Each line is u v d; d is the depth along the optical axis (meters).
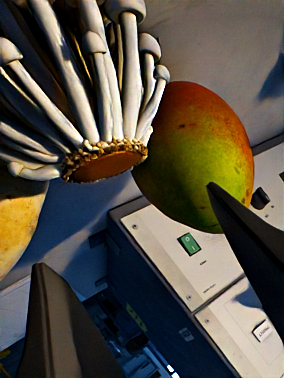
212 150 0.178
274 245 0.072
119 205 0.374
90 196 0.312
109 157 0.141
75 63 0.121
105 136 0.133
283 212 0.487
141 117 0.145
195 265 0.393
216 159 0.179
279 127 0.505
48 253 0.364
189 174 0.179
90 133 0.129
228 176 0.185
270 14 0.245
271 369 0.409
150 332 0.649
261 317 0.421
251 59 0.283
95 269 0.538
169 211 0.206
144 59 0.150
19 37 0.108
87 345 0.083
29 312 0.072
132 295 0.551
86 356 0.080
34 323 0.070
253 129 0.439
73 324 0.081
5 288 0.371
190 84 0.192
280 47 0.296
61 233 0.342
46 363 0.064
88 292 0.647
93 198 0.320
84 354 0.079
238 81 0.302
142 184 0.205
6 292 0.377
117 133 0.137
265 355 0.410
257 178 0.478
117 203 0.366
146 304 0.511
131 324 3.815
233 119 0.194
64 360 0.069
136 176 0.207
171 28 0.196
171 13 0.186
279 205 0.486
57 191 0.269
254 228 0.076
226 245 0.422
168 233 0.386
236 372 0.389
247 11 0.226
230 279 0.412
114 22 0.134
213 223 0.201
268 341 0.417
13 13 0.114
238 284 0.416
